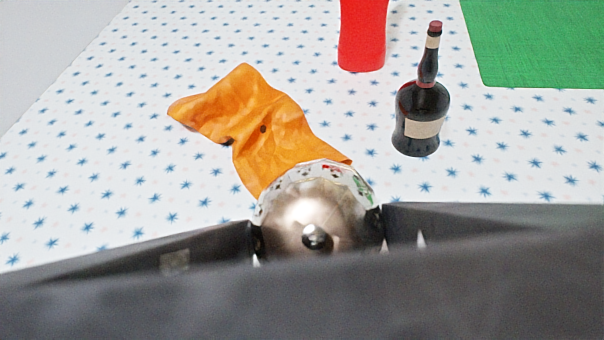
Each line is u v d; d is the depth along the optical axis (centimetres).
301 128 49.1
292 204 9.7
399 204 9.6
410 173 44.2
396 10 69.6
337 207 9.6
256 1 76.7
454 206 6.5
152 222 42.7
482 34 61.7
